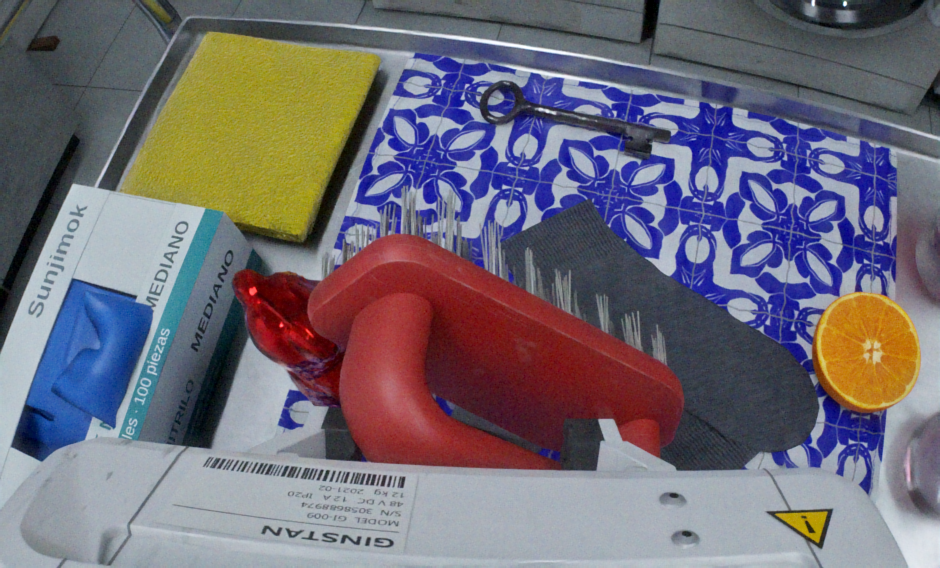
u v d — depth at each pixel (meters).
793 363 0.420
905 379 0.378
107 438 0.174
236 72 0.529
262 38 0.569
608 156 0.491
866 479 0.389
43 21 1.844
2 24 0.439
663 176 0.481
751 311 0.438
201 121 0.514
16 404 0.397
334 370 0.332
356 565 0.140
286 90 0.519
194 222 0.429
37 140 1.415
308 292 0.307
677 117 0.497
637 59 1.542
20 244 1.515
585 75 0.517
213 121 0.513
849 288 0.435
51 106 1.431
